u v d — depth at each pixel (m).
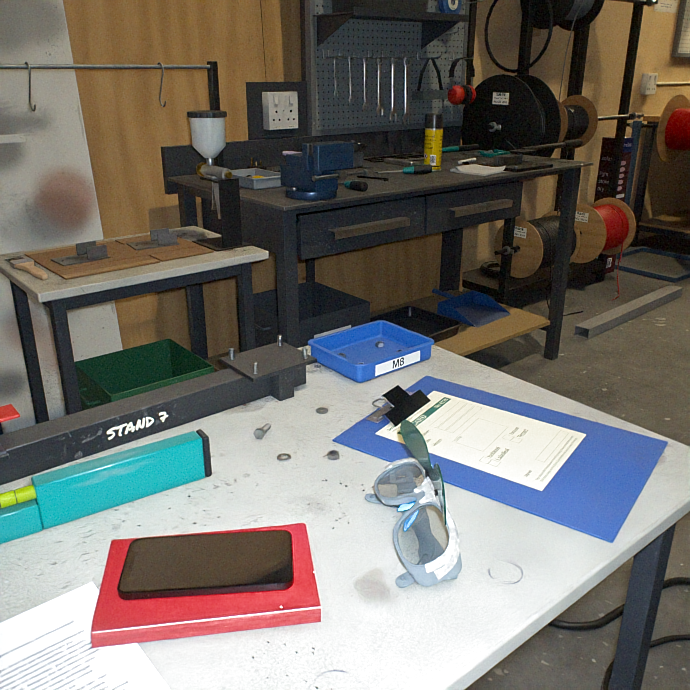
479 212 2.373
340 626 0.555
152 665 0.516
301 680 0.506
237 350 2.677
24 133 2.138
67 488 0.669
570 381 2.837
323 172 1.921
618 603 1.660
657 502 0.713
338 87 2.704
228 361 0.939
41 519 0.665
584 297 3.876
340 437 0.832
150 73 2.410
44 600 0.581
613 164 3.922
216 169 1.832
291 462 0.785
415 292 3.540
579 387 2.783
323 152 1.855
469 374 1.011
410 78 2.924
